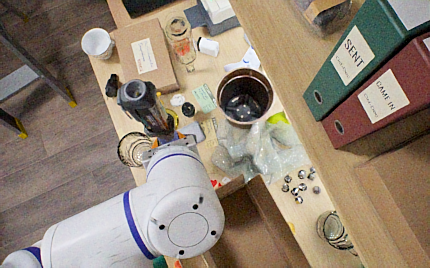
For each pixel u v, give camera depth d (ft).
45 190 5.885
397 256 1.386
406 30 0.745
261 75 2.741
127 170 5.927
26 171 5.973
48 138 6.102
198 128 3.101
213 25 3.161
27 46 6.545
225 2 2.984
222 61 3.307
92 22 6.625
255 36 1.633
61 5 6.735
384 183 1.231
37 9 6.730
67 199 5.839
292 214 2.956
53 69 6.415
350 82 1.060
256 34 1.635
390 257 1.386
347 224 1.421
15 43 5.038
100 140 6.066
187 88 3.253
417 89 0.795
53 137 6.104
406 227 1.217
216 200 1.258
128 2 3.379
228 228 2.931
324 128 1.505
